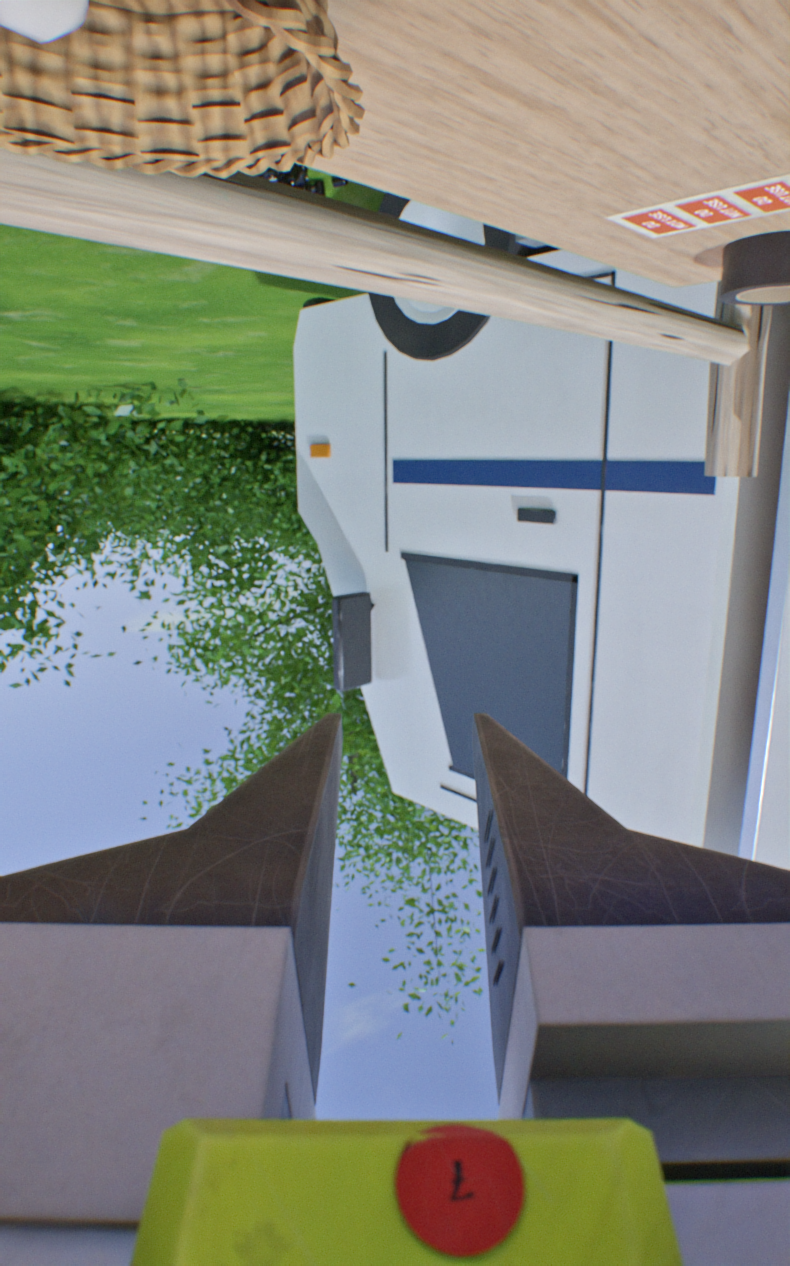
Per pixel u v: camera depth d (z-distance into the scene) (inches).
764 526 80.33
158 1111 2.48
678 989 2.88
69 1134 2.41
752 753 75.56
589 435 81.11
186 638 997.88
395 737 112.52
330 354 108.73
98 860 3.61
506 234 83.75
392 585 107.46
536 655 90.96
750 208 25.41
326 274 30.94
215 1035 2.72
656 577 78.33
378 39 15.25
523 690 93.29
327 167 22.22
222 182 26.40
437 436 96.72
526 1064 3.02
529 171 22.52
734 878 3.47
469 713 100.52
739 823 90.45
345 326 105.51
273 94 14.30
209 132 14.95
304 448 116.61
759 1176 2.78
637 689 82.13
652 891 3.40
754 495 77.14
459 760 103.33
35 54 13.40
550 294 39.83
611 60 16.01
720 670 78.37
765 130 19.33
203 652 1026.14
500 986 3.83
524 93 17.58
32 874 3.48
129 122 14.57
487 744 4.95
